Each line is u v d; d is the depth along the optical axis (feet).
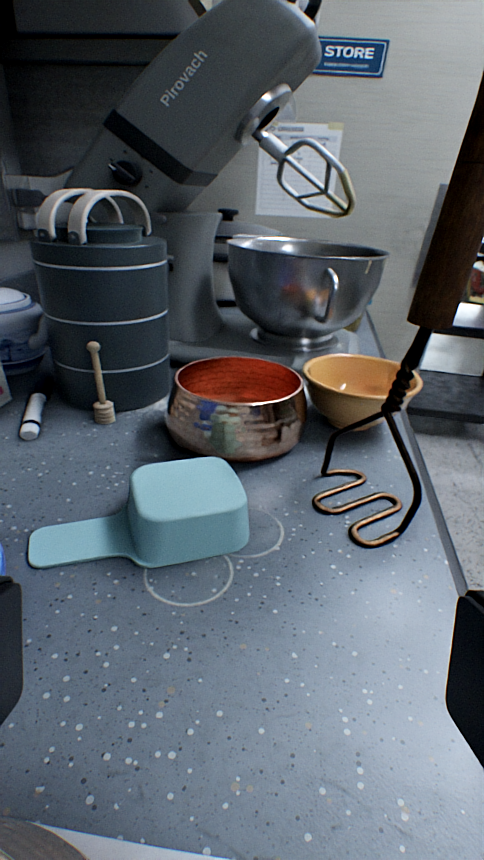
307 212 4.111
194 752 0.646
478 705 0.231
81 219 1.214
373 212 4.039
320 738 0.675
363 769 0.637
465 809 0.594
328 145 3.747
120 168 1.605
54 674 0.741
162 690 0.730
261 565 1.004
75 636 0.810
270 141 1.678
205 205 4.183
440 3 3.070
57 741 0.645
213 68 1.428
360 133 3.662
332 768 0.636
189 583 0.944
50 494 1.179
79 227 1.223
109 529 1.058
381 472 1.373
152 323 1.494
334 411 1.468
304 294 1.737
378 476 1.353
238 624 0.860
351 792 0.609
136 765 0.624
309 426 1.612
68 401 1.629
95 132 2.112
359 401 1.381
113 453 1.377
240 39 1.369
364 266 1.717
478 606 0.245
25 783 0.592
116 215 1.516
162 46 1.813
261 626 0.859
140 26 1.838
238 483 1.037
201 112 1.514
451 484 5.750
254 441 1.274
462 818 0.584
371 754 0.657
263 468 1.356
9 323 1.670
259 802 0.592
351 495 1.260
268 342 2.086
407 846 0.553
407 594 0.950
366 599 0.933
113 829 0.552
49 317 1.435
